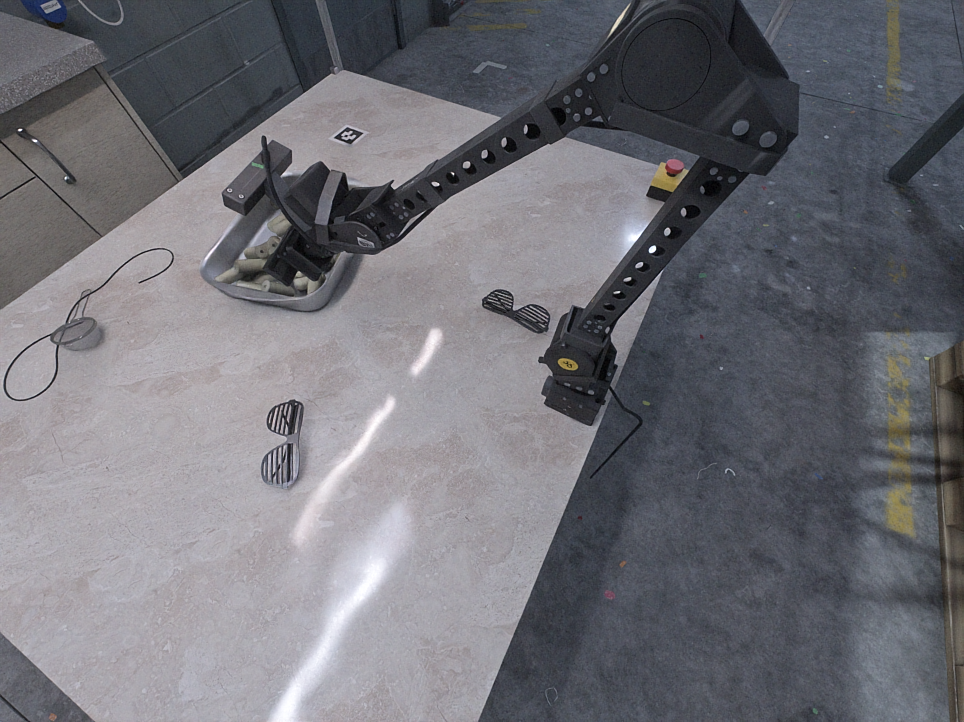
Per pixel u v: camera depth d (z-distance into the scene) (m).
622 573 1.220
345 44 2.414
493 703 1.068
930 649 1.128
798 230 1.950
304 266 0.652
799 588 1.202
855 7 3.189
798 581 1.211
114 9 1.448
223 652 0.551
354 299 0.853
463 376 0.763
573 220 0.974
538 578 1.213
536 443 0.698
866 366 1.578
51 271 1.121
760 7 3.185
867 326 1.672
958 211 2.019
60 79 0.964
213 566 0.603
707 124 0.284
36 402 0.734
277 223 0.895
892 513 1.307
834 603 1.183
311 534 0.625
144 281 0.876
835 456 1.400
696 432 1.442
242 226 0.901
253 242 0.932
